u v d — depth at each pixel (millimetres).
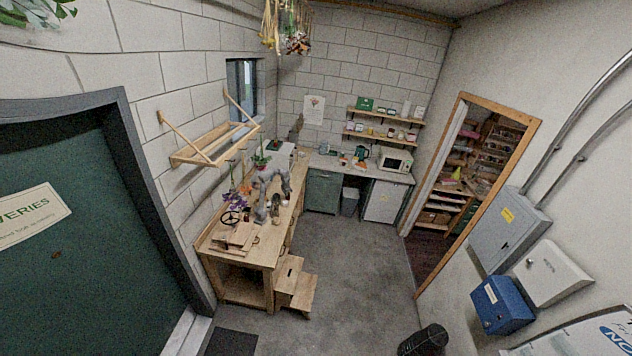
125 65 691
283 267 1875
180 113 1085
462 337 1369
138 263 1073
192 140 1241
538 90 1060
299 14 2268
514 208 1083
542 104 1031
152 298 1202
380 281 2407
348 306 2109
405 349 1627
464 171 3150
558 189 898
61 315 678
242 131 2004
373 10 2165
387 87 2640
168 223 1112
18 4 396
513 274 1085
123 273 967
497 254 1151
